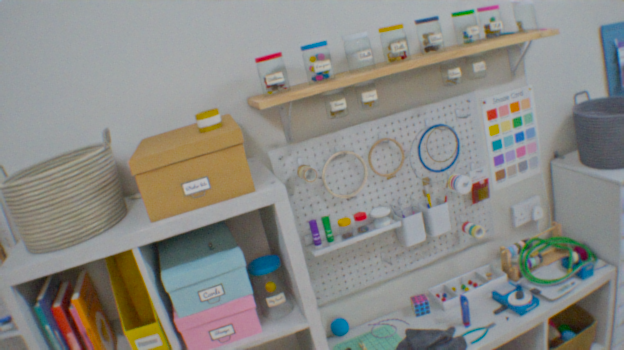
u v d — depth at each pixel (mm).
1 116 1313
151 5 1391
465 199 1802
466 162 1773
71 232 1103
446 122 1720
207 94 1493
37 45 1309
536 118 1863
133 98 1430
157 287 1210
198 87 1481
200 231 1447
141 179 1117
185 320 1206
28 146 1357
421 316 1737
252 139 1560
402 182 1711
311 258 1667
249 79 1521
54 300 1171
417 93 1693
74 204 1094
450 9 1670
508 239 1936
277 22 1511
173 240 1425
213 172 1155
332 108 1447
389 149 1673
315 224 1579
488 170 1840
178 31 1430
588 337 1681
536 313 1549
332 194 1616
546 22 1802
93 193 1134
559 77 1868
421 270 1836
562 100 1893
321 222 1652
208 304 1223
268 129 1569
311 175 1545
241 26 1482
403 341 1599
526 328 1526
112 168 1214
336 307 1762
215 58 1479
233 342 1258
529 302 1560
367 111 1652
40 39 1308
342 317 1777
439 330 1591
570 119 1925
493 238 1911
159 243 1427
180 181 1140
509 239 1938
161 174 1126
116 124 1429
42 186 1049
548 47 1825
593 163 1697
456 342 1482
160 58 1431
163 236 1126
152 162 1111
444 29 1677
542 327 1571
